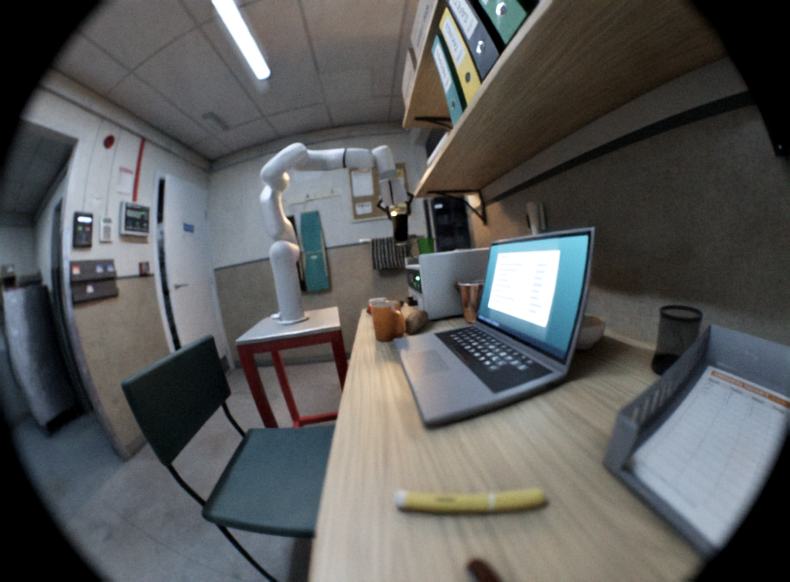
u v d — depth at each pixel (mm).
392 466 198
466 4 207
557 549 67
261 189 2068
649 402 127
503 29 177
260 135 1835
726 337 104
